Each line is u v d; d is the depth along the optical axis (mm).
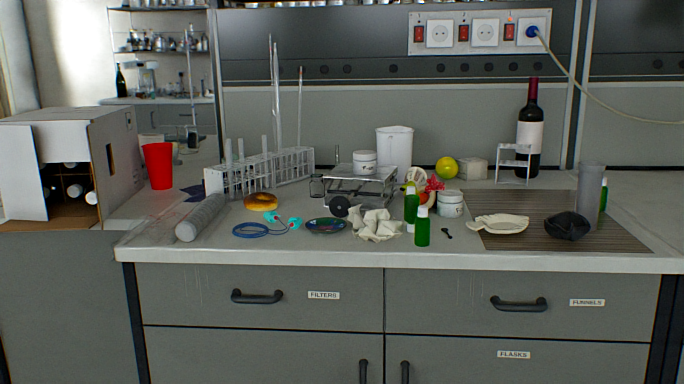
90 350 1541
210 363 1246
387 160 1545
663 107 1668
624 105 1678
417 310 1153
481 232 1199
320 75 1744
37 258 1472
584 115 1699
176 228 1173
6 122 1286
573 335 1133
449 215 1301
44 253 1465
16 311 1529
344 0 4629
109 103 4316
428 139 1771
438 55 1689
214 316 1209
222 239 1194
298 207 1413
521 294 1118
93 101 5119
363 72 1728
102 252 1446
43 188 1436
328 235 1205
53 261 1469
